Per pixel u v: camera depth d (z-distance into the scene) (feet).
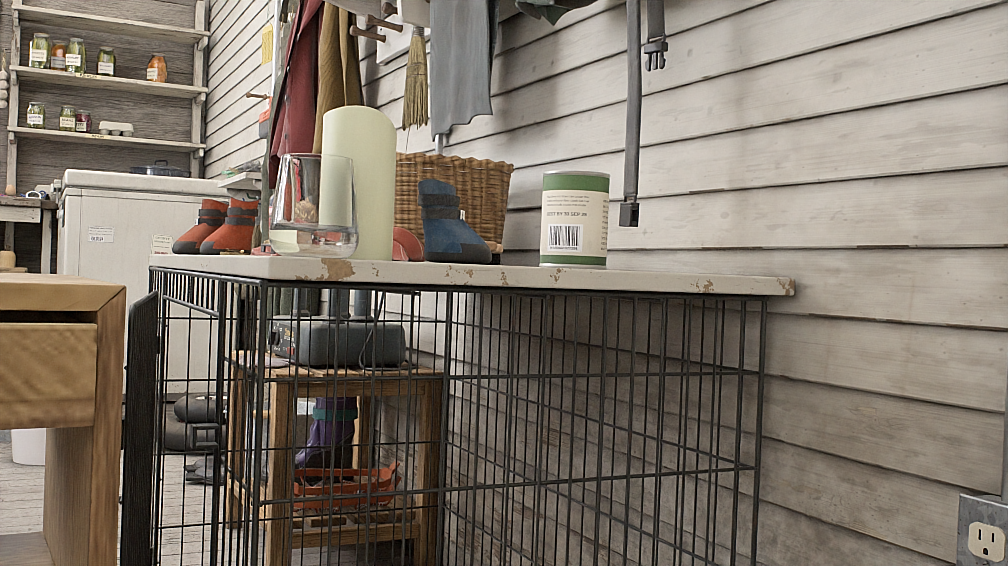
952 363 2.984
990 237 2.868
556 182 3.453
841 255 3.421
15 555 3.040
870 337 3.285
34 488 8.439
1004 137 2.840
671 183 4.317
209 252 5.001
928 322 3.053
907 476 3.136
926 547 3.033
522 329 5.581
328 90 8.158
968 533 2.748
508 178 5.079
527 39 5.632
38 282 2.313
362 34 7.657
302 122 8.562
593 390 4.859
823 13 3.517
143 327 3.865
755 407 3.787
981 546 2.702
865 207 3.316
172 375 11.732
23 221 13.960
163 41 16.175
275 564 6.099
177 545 6.930
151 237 11.580
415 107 6.517
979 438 2.891
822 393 3.484
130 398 3.235
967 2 2.958
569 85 5.204
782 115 3.679
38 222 14.050
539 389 5.170
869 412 3.277
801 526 3.551
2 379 2.192
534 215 5.532
